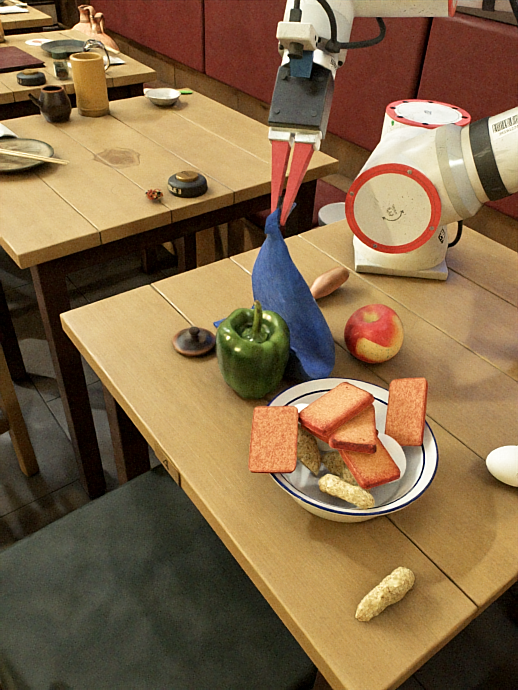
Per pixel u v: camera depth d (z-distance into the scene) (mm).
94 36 2365
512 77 1323
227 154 1268
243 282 888
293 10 612
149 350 758
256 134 1367
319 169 1243
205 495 590
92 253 1053
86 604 759
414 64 1518
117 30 2737
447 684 1120
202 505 590
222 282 886
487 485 613
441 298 876
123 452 937
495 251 990
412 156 697
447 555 549
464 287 901
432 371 748
